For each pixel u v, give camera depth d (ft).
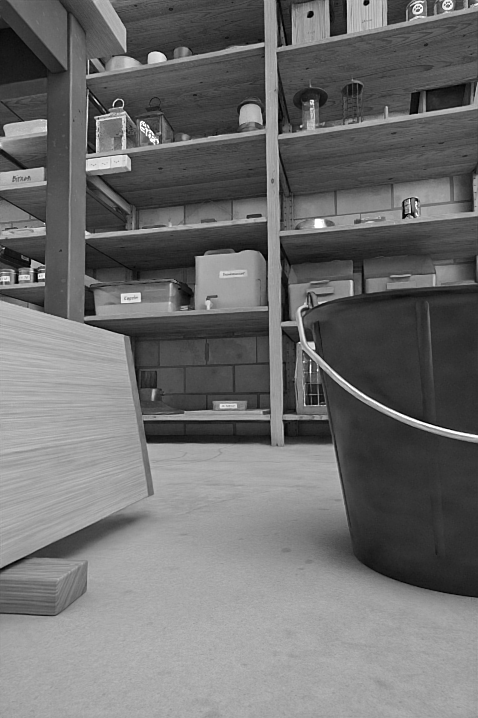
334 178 6.903
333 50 5.962
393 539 1.413
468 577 1.305
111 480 1.899
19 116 7.427
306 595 1.319
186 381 7.675
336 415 1.593
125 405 2.152
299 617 1.188
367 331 1.404
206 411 5.809
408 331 1.321
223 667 0.975
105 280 8.175
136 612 1.230
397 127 5.665
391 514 1.409
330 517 2.177
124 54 7.533
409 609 1.232
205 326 6.856
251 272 5.968
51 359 1.685
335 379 1.417
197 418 5.795
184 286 6.466
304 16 6.203
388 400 1.376
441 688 0.906
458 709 0.848
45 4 2.072
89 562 1.617
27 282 6.619
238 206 7.729
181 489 2.910
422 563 1.358
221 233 6.213
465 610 1.229
